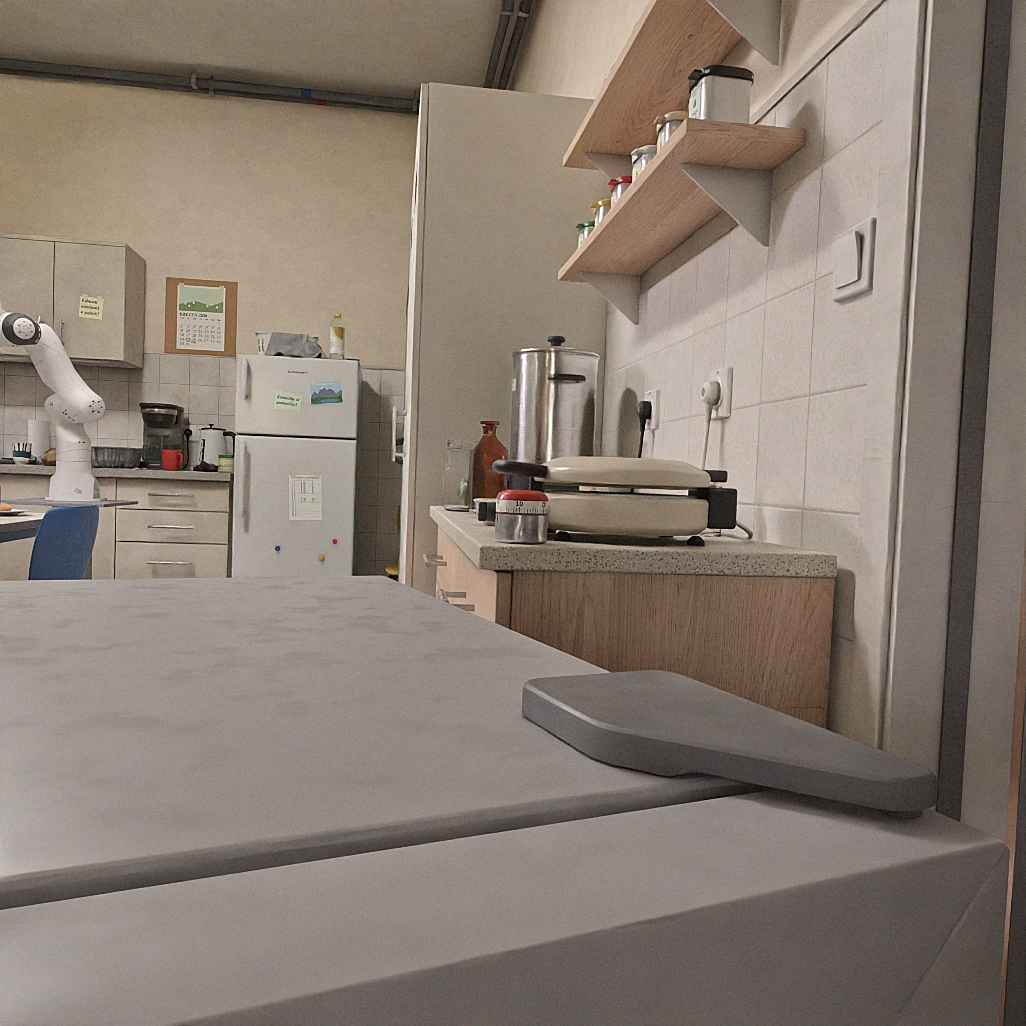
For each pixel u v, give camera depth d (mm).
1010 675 924
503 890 144
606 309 2188
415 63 4103
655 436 1756
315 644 342
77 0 3660
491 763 208
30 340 2769
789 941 149
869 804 180
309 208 4473
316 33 3858
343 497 3947
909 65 896
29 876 144
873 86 985
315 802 179
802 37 1164
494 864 154
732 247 1384
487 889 144
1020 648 1064
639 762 205
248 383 3862
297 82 4353
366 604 450
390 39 3886
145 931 127
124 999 111
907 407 893
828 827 177
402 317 4569
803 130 1136
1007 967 1082
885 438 917
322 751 212
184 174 4378
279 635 357
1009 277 900
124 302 4052
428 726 237
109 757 202
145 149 4345
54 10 3748
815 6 1130
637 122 1694
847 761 189
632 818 177
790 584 1000
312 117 4452
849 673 995
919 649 907
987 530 911
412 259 2541
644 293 1867
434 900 140
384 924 132
